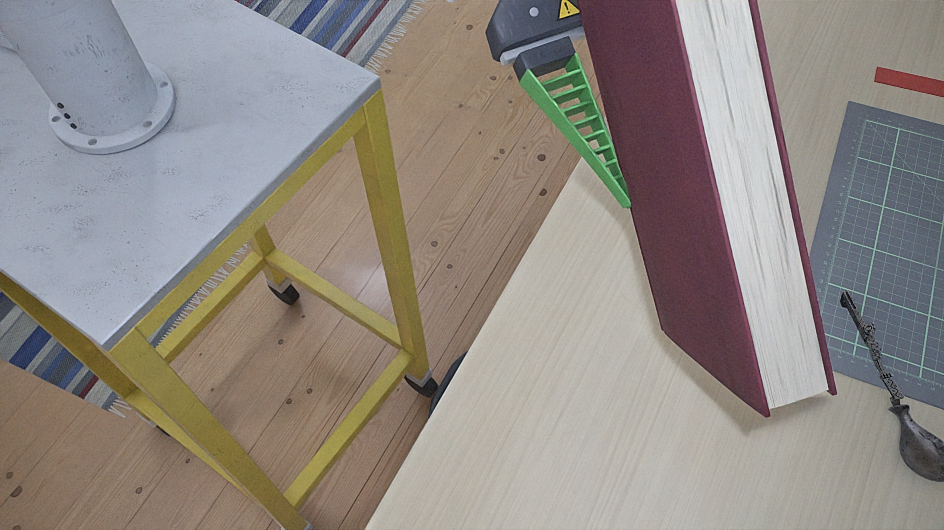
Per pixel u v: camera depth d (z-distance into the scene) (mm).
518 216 1779
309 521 1430
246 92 814
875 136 743
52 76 704
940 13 831
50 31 662
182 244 714
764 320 363
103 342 664
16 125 797
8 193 751
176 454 1505
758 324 363
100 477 1486
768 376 370
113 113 754
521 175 1842
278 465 1487
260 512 1441
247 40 855
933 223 689
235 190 746
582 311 654
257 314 1662
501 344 640
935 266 666
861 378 614
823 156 735
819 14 836
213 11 882
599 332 644
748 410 605
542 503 571
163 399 782
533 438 597
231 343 1628
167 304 713
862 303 649
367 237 1760
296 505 1251
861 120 754
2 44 853
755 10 329
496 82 2005
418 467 588
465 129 1923
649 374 623
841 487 572
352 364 1594
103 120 756
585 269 676
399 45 2087
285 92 812
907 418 595
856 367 619
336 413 1539
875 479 575
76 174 761
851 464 581
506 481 580
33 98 817
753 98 339
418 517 568
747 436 594
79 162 769
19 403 1571
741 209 350
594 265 678
